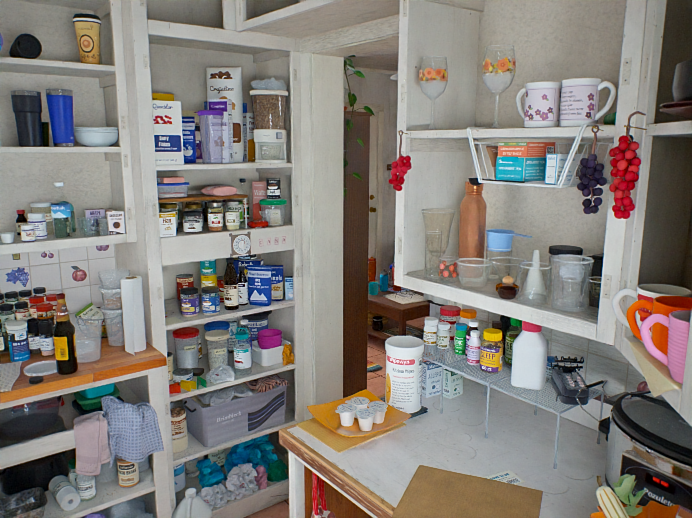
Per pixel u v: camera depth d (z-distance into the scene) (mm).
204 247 2330
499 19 1677
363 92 6217
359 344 3066
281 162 2493
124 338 2200
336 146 2558
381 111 6384
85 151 2105
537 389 1464
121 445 2126
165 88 2526
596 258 1323
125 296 2153
